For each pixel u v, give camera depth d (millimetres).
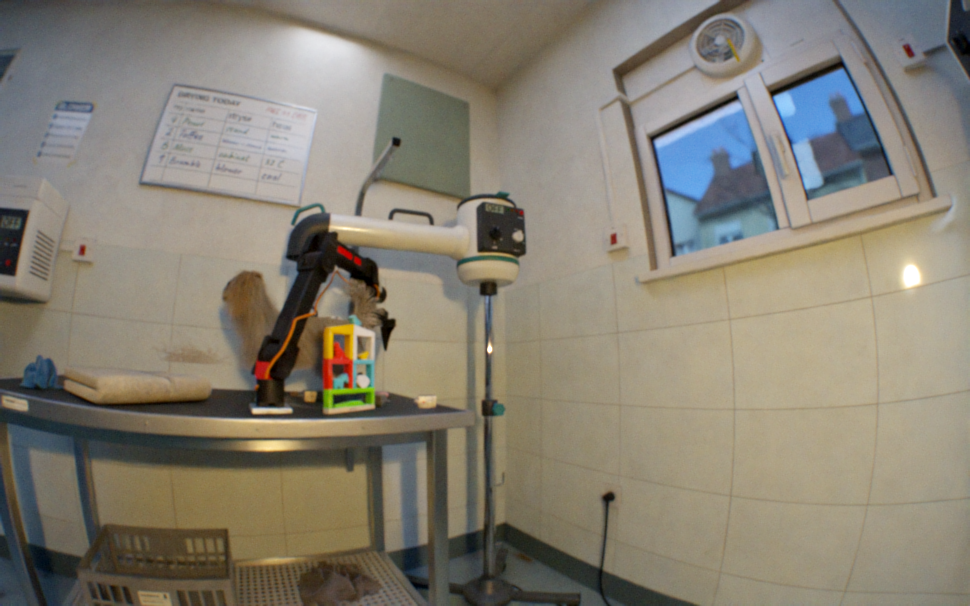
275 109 1295
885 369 466
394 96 1589
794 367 678
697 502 834
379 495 1140
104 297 879
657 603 830
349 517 1200
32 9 588
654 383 1037
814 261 655
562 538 1243
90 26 827
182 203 1072
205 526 921
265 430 573
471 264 1128
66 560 556
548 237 1538
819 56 596
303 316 762
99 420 412
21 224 563
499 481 1577
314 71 1423
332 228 995
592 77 1357
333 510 1175
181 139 1076
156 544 670
